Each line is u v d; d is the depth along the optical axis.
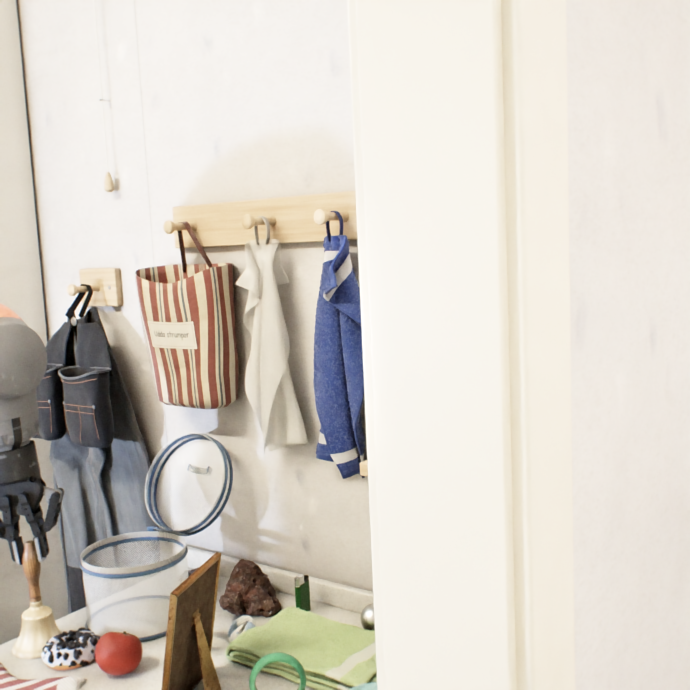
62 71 1.698
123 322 1.688
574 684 0.487
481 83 0.410
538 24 0.415
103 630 1.387
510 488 0.434
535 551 0.437
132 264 1.650
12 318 1.266
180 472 1.551
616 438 0.562
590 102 0.504
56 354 1.686
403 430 0.462
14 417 1.259
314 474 1.447
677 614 0.693
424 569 0.466
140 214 1.618
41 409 1.656
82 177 1.705
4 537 1.319
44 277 1.821
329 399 1.314
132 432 1.646
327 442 1.326
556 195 0.440
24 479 1.286
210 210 1.488
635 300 0.581
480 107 0.411
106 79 1.625
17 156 1.758
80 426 1.596
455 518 0.450
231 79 1.442
